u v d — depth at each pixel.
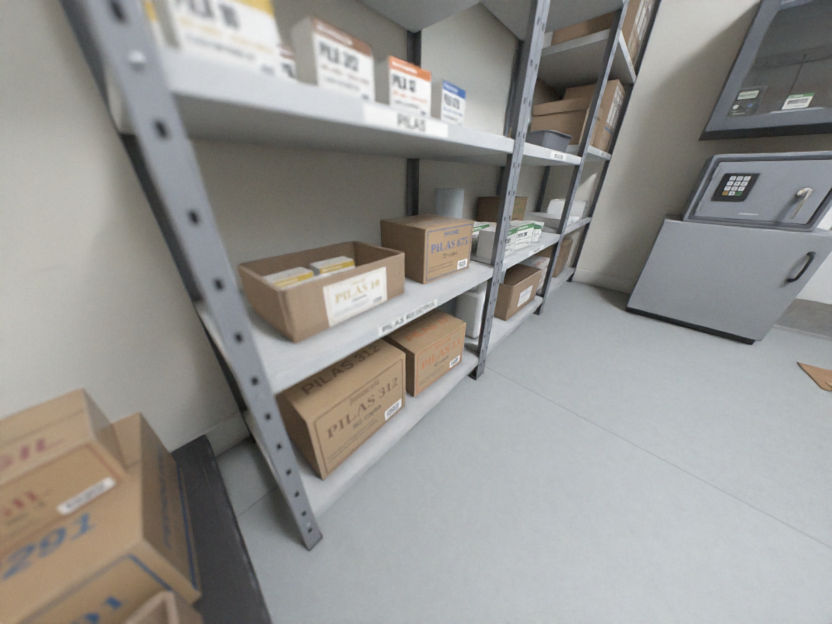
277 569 0.554
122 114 0.308
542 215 1.577
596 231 1.946
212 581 0.423
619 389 1.042
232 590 0.414
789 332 1.454
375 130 0.391
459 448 0.807
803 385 1.076
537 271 1.471
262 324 0.513
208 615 0.390
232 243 0.642
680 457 0.789
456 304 1.134
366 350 0.723
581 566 0.564
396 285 0.620
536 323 1.511
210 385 0.709
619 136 1.693
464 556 0.576
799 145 1.265
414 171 0.983
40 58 0.386
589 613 0.503
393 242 0.757
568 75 1.430
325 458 0.589
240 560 0.449
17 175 0.402
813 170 1.053
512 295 1.234
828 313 1.363
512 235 0.970
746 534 0.619
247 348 0.333
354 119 0.345
